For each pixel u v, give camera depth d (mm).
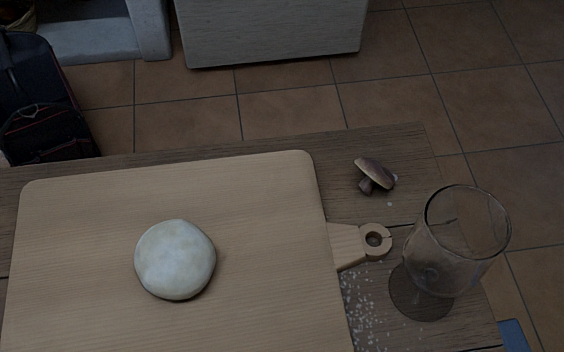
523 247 1438
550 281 1386
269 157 650
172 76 1759
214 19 1562
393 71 1784
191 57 1676
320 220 604
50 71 1573
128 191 622
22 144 1362
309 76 1767
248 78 1759
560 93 1740
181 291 527
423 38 1871
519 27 1908
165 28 1687
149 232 551
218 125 1651
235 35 1627
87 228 595
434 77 1771
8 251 597
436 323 559
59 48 1754
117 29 1806
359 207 633
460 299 573
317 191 625
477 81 1764
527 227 1471
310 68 1786
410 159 672
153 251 532
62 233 591
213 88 1733
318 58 1812
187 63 1700
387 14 1937
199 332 534
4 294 570
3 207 627
